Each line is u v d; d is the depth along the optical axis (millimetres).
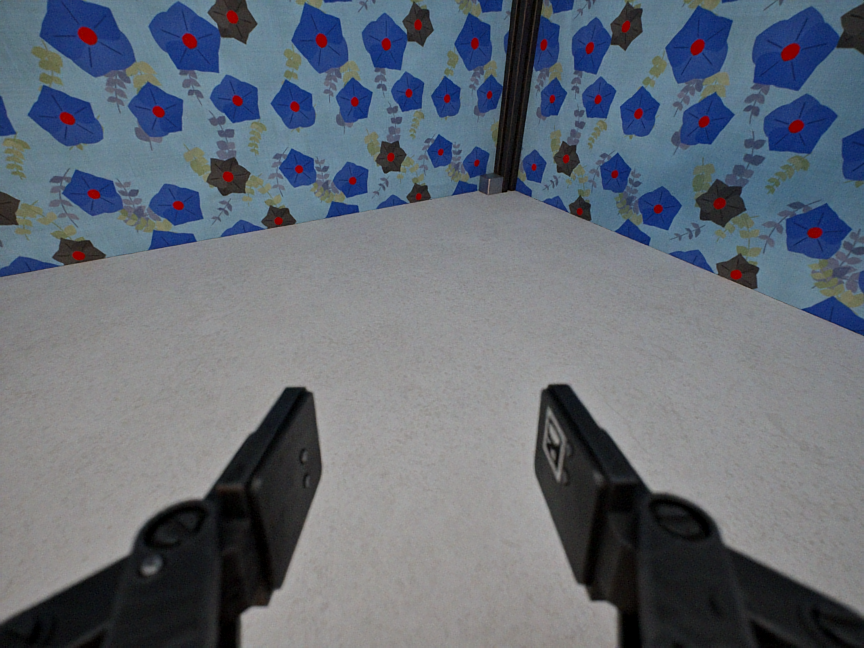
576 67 667
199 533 64
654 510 70
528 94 769
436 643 214
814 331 457
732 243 540
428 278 546
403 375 386
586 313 480
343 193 720
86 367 388
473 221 725
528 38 717
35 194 508
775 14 438
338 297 502
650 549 60
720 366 404
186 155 569
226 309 476
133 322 451
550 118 744
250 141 601
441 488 288
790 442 327
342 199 725
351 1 575
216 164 594
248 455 78
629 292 523
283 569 84
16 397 355
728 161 517
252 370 388
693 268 583
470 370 393
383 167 734
